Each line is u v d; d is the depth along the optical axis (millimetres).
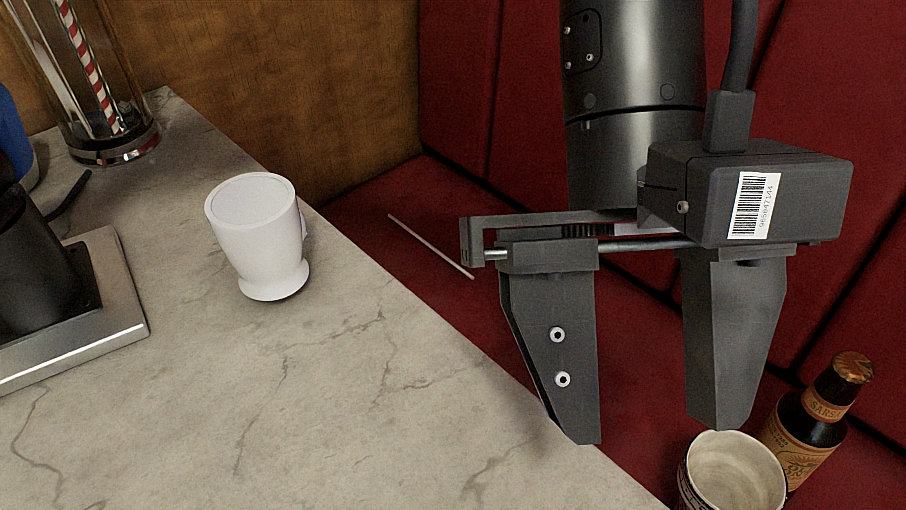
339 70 939
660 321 850
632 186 235
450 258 943
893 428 684
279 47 849
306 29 863
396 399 442
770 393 767
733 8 170
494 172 1003
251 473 404
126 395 448
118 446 419
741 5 167
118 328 472
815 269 670
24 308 452
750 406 259
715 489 634
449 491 393
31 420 434
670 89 232
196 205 598
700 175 170
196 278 529
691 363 274
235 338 483
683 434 729
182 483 400
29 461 412
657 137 232
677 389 773
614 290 892
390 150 1108
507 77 887
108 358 471
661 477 692
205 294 516
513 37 845
